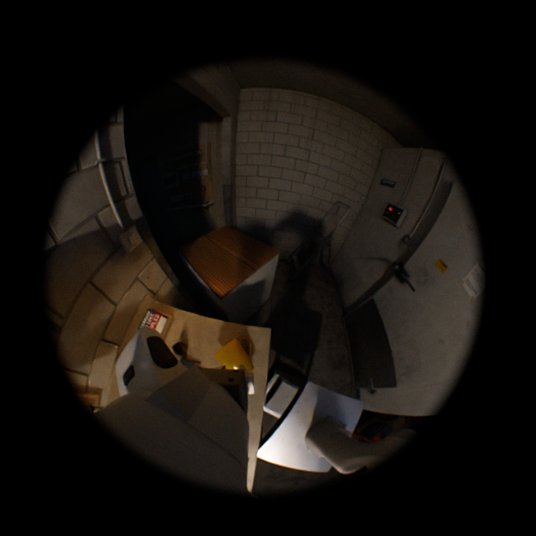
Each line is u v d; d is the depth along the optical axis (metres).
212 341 0.335
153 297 0.399
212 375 0.092
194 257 0.789
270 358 1.000
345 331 1.214
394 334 0.509
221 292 0.609
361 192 0.950
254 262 0.800
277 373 0.737
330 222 1.414
